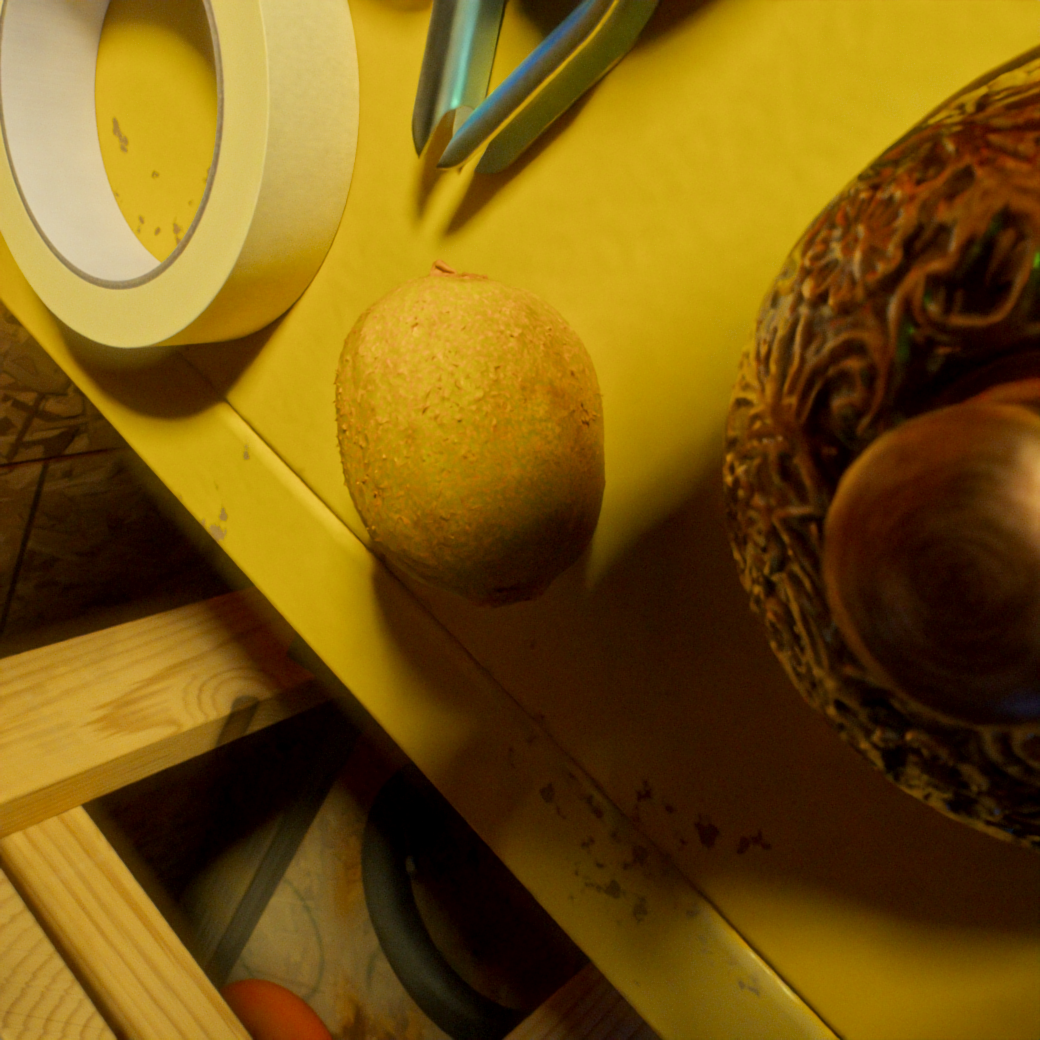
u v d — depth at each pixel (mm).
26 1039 465
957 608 84
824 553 95
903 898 189
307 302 246
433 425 171
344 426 182
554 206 204
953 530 83
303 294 246
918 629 86
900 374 113
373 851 1084
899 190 117
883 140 167
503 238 212
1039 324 105
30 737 611
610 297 200
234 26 209
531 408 175
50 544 821
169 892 1423
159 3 256
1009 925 179
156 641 706
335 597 259
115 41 267
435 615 242
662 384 198
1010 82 118
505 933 1066
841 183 172
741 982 213
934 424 87
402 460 173
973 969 184
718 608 200
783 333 126
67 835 620
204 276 228
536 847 237
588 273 202
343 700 1195
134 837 1245
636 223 195
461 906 1095
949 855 183
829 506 121
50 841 613
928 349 111
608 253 199
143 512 872
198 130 256
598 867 228
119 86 270
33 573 829
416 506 174
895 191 118
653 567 206
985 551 82
